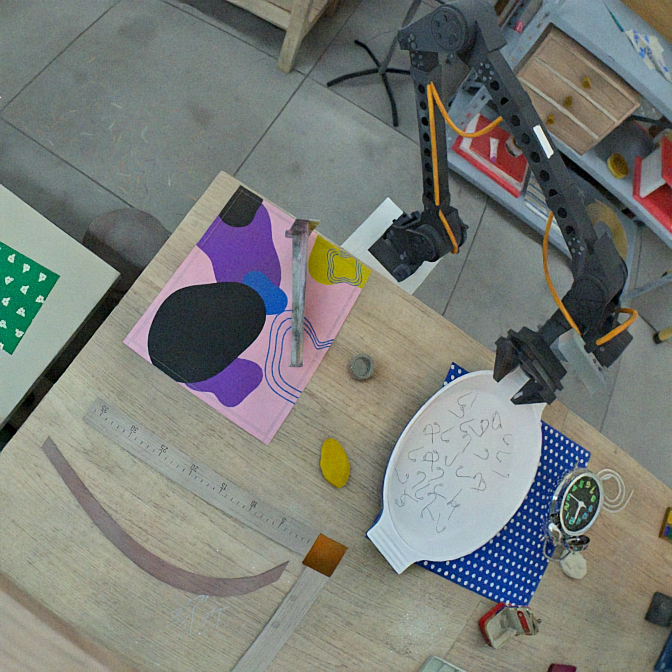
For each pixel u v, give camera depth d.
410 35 0.614
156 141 1.840
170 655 0.511
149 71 1.979
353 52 2.021
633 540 0.497
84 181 1.777
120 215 1.228
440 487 0.584
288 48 1.841
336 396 0.656
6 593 0.163
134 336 0.697
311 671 0.489
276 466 0.620
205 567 0.565
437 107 0.677
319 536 0.571
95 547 0.579
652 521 0.503
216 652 0.511
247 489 0.608
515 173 1.595
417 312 0.701
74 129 1.869
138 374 0.678
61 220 1.717
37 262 0.853
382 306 0.707
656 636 0.394
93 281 0.838
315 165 1.789
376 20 2.110
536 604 0.486
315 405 0.652
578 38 0.979
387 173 1.772
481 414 0.623
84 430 0.646
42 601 0.545
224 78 1.959
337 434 0.634
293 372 0.670
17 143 1.850
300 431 0.638
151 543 0.581
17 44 2.063
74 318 0.812
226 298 0.717
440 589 0.524
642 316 1.479
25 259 0.855
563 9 0.998
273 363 0.676
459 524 0.557
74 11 2.138
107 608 0.542
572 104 1.136
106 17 2.115
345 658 0.493
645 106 1.950
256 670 0.492
